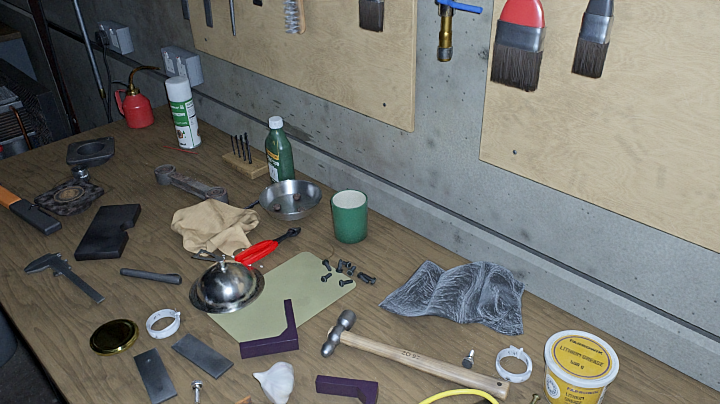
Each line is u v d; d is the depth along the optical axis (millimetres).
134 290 1154
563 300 1068
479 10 850
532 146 933
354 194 1270
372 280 1138
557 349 877
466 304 1063
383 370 964
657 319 947
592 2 733
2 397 2076
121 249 1251
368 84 1154
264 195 1376
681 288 887
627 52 763
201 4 1486
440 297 1047
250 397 889
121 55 2131
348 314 1037
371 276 1166
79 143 1635
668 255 880
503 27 834
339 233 1250
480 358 979
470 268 1081
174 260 1231
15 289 1169
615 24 759
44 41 2697
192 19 1551
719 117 716
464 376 919
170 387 942
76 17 2269
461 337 1020
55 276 1198
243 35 1405
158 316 1079
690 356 925
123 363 996
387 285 1142
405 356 959
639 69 761
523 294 1107
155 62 1916
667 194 804
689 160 763
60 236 1320
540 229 1038
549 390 886
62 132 2309
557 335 899
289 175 1424
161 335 1036
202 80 1716
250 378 959
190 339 1030
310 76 1280
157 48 1861
